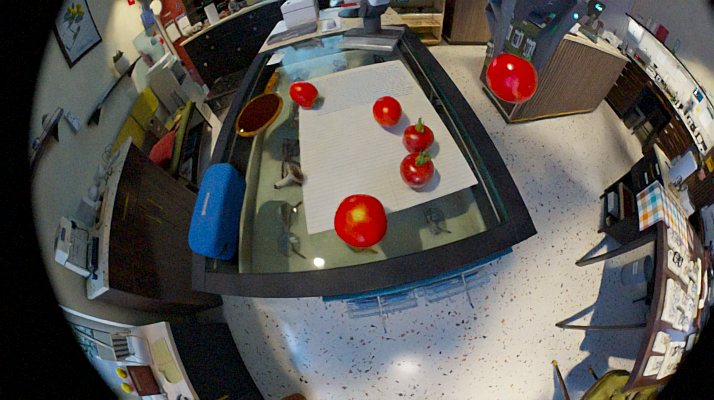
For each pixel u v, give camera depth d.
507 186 0.326
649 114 1.208
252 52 1.728
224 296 0.853
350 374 0.666
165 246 0.579
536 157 1.387
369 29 0.601
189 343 0.365
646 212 0.419
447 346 0.749
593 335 0.535
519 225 0.284
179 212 0.815
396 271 0.260
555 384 0.414
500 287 0.906
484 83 1.719
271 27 1.587
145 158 0.625
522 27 1.025
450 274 0.295
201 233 0.224
